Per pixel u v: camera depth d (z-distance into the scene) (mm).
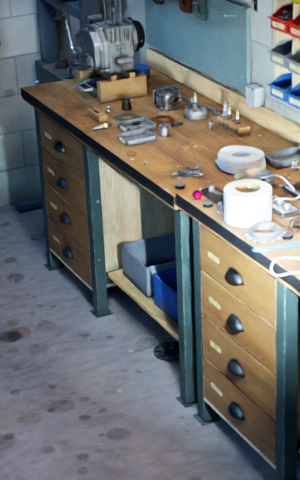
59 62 5924
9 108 6239
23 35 6128
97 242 5108
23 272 5682
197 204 4023
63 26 6206
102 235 5106
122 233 5206
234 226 3845
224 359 4167
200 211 3979
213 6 4895
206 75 5148
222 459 4235
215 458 4242
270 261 3615
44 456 4299
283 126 4618
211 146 4588
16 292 5494
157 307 4869
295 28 4063
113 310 5291
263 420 3997
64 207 5336
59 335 5106
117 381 4743
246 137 4661
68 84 5399
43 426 4475
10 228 6162
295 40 4133
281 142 4592
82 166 5016
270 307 3773
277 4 4192
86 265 5243
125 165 4477
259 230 3808
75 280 5580
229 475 4148
